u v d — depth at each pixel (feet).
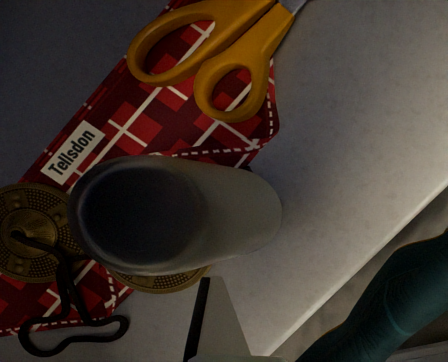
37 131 0.970
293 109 0.961
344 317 3.720
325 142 0.970
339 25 0.938
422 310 1.165
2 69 0.953
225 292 0.352
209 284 0.366
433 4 0.931
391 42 0.941
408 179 0.979
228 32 0.903
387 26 0.937
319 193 0.984
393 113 0.961
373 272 3.668
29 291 1.015
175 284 0.991
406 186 0.981
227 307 0.330
